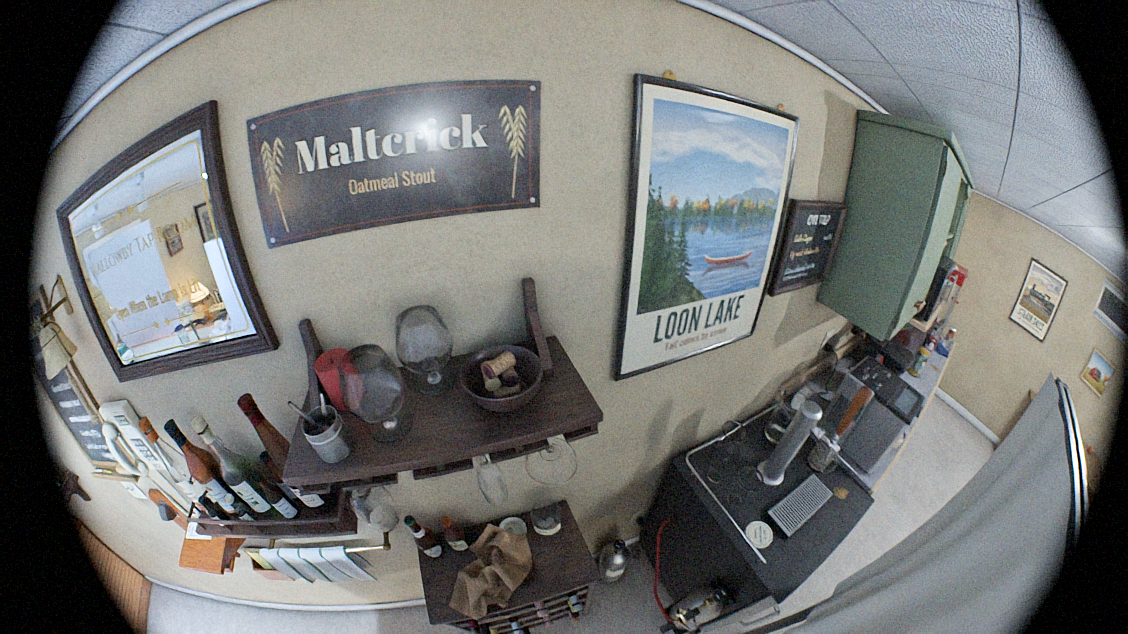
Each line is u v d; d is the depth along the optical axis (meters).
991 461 0.242
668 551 1.182
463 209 0.461
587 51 0.413
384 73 0.326
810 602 1.017
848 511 0.773
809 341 1.198
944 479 1.346
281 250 0.366
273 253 0.361
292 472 0.312
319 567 0.608
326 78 0.292
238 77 0.220
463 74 0.370
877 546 1.157
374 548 0.667
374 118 0.348
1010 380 1.273
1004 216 1.242
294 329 0.424
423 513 0.760
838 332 1.345
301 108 0.292
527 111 0.427
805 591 1.084
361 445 0.379
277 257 0.366
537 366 0.484
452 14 0.319
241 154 0.275
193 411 0.361
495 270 0.532
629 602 1.215
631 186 0.542
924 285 0.822
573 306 0.627
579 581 0.730
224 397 0.394
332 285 0.427
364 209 0.399
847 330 1.411
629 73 0.453
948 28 0.153
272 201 0.328
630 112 0.488
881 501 1.424
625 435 0.916
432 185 0.426
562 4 0.362
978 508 0.193
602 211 0.557
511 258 0.533
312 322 0.434
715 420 1.125
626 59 0.439
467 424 0.436
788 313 0.994
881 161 0.685
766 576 0.657
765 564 0.692
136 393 0.260
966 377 1.810
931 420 1.903
